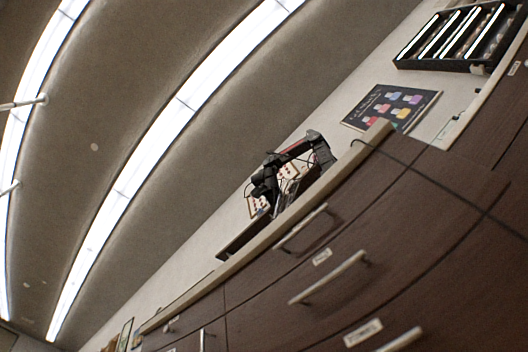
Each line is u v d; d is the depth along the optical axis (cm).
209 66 160.9
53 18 112.5
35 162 162.9
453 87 84.1
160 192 205.0
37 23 112.8
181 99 167.7
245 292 43.9
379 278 25.6
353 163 44.3
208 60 158.8
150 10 136.2
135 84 159.3
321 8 158.4
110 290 258.2
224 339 37.3
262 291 41.2
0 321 279.2
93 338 309.7
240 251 52.9
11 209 175.0
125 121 170.2
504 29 67.0
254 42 158.8
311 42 170.8
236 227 168.0
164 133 176.6
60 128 157.5
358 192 39.6
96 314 284.7
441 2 132.3
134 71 154.7
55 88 142.0
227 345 35.7
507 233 15.7
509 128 29.8
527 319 9.2
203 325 45.3
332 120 161.1
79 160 174.2
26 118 141.5
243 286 45.8
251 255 50.5
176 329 52.0
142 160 182.4
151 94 165.8
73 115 156.3
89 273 237.4
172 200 211.2
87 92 151.7
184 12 142.8
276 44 167.3
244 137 197.4
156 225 220.6
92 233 204.4
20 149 153.1
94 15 126.0
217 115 184.6
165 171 196.9
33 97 135.7
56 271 227.3
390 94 122.3
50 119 151.5
